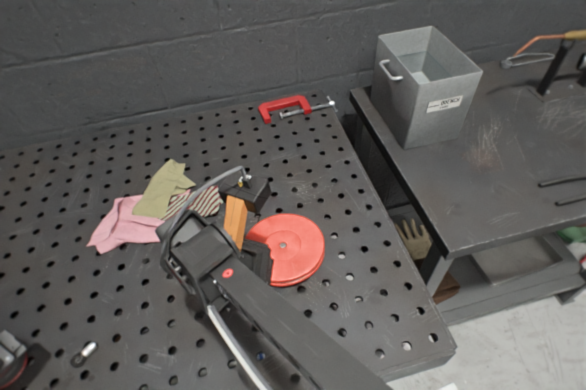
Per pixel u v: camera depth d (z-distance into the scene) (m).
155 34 0.921
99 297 0.704
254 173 0.898
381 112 1.037
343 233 0.771
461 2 1.071
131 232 0.782
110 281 0.725
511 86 1.109
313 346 0.289
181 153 0.959
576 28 1.255
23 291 0.760
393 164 0.937
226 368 0.609
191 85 1.050
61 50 0.893
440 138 0.953
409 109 0.869
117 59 0.943
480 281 1.436
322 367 0.273
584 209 0.803
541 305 1.553
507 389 1.356
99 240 0.777
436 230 0.789
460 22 1.121
